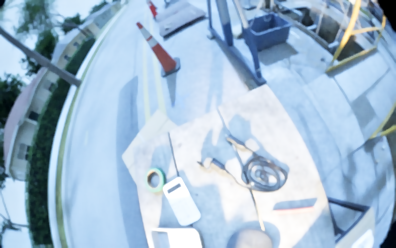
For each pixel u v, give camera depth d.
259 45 1.265
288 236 0.221
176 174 0.431
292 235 0.217
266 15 1.200
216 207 0.340
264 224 0.266
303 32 1.177
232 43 1.346
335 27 0.972
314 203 0.223
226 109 0.441
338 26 0.893
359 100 0.606
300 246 0.189
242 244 0.259
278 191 0.285
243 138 0.382
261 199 0.298
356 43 0.712
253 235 0.259
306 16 1.492
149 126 1.515
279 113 0.357
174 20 2.515
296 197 0.256
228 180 0.357
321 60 0.965
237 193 0.332
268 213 0.274
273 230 0.248
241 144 0.360
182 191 0.392
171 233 0.352
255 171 0.329
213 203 0.348
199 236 0.306
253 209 0.296
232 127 0.410
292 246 0.201
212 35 1.786
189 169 0.419
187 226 0.347
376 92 0.456
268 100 0.387
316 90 0.912
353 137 0.603
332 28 1.051
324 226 0.178
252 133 0.376
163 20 2.835
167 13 3.017
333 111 0.776
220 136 0.416
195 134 0.457
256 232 0.260
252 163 0.345
